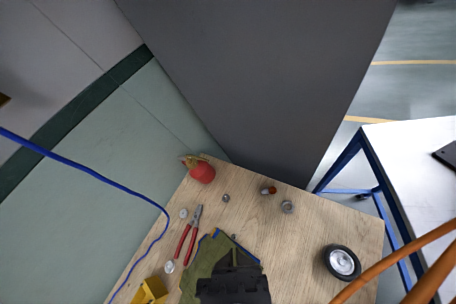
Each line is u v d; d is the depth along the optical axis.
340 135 1.192
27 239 0.231
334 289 0.229
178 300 0.310
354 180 0.968
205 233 0.377
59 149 0.245
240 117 0.370
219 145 0.704
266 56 0.197
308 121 0.263
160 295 0.307
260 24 0.165
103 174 0.318
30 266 0.240
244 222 0.354
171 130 0.445
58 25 0.200
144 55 0.321
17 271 0.225
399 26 1.658
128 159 0.358
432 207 0.216
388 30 1.697
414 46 1.387
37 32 0.185
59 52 0.211
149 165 0.413
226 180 0.446
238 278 0.130
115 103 0.301
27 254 0.234
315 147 0.319
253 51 0.200
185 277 0.327
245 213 0.366
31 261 0.241
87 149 0.281
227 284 0.128
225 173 0.463
